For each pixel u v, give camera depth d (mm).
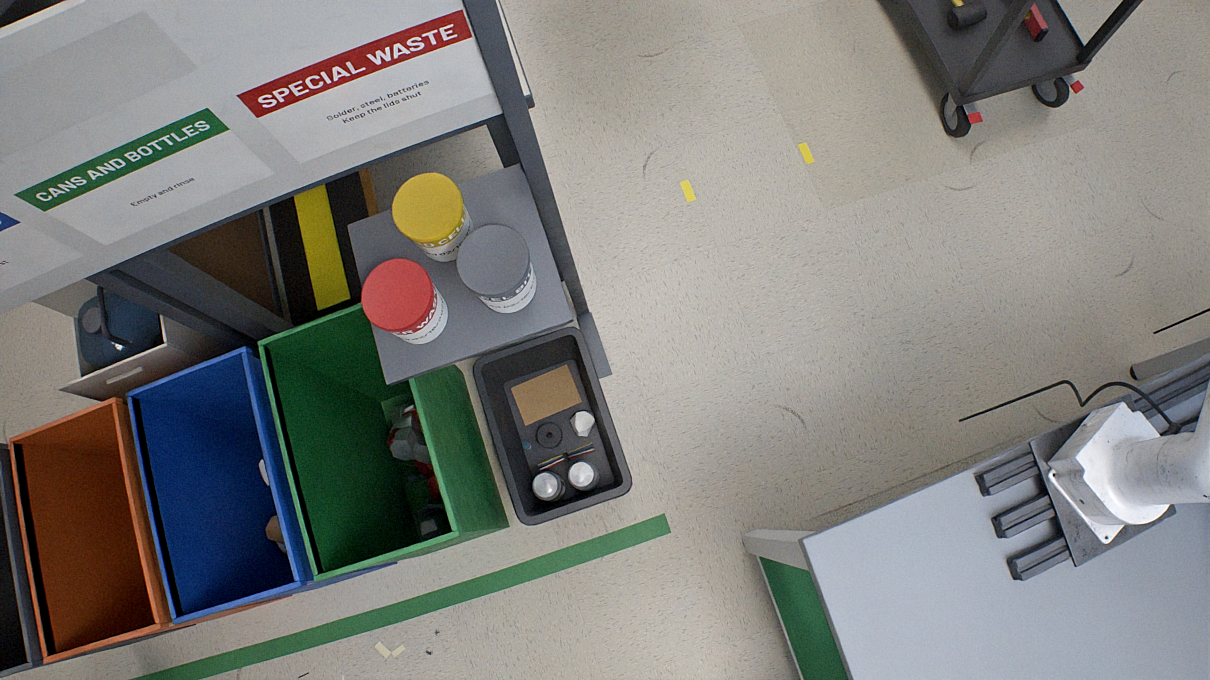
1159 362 1719
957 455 1826
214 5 630
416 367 1083
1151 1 2117
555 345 1805
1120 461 844
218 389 1442
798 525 1803
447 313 1095
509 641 1764
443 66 847
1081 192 1973
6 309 944
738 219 1982
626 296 1945
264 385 1376
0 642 1396
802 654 1517
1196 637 909
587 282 1957
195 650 1772
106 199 822
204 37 661
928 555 955
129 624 1451
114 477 1577
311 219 1804
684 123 2049
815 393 1874
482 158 2045
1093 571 938
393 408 1858
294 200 1827
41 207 782
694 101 2063
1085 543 913
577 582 1791
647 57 2100
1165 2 2115
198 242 1516
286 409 1337
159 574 1278
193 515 1389
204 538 1399
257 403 1302
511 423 1856
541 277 1106
